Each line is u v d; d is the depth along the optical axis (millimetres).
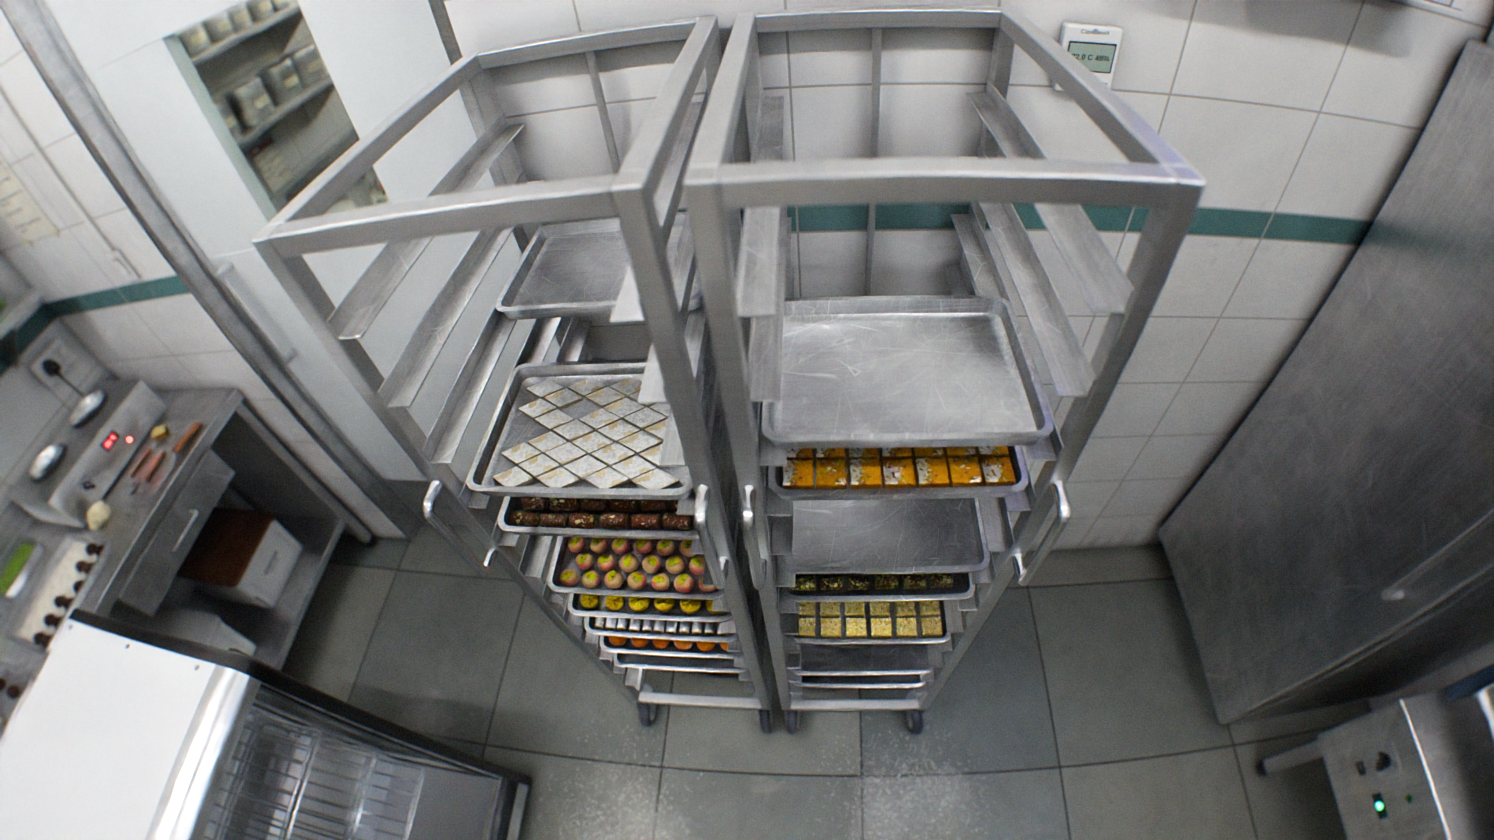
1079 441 583
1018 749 1438
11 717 769
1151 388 1247
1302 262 950
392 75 892
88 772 616
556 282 912
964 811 1352
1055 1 698
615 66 820
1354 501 905
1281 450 1130
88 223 1012
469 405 752
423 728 1602
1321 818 1136
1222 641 1303
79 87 821
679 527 823
